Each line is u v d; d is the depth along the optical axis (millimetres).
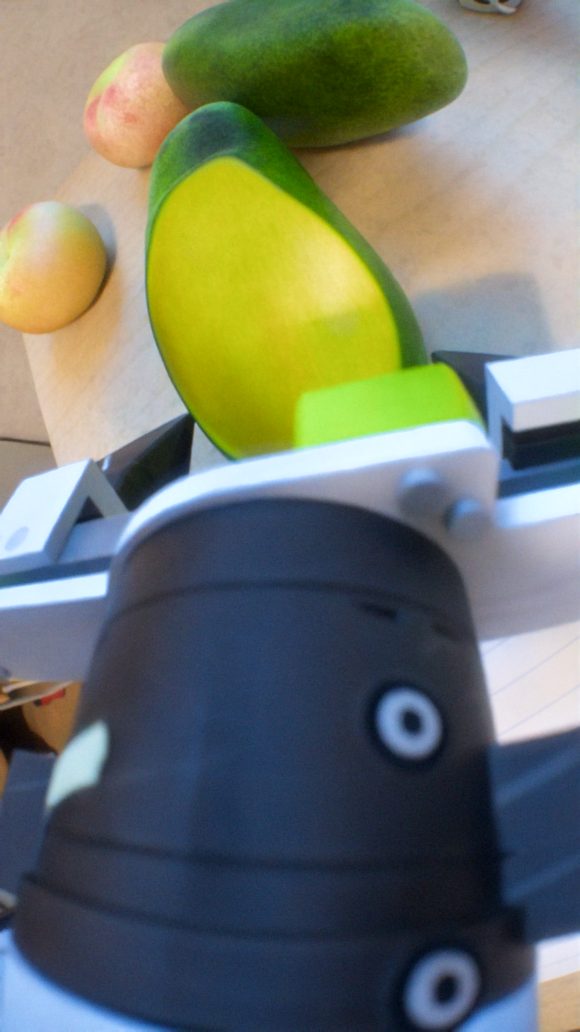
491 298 132
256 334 124
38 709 1485
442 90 88
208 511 51
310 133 125
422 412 51
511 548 54
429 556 50
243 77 102
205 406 138
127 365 212
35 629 76
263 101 109
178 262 125
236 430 137
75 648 79
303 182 111
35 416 698
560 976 97
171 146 117
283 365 124
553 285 121
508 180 125
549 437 68
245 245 116
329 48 81
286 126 122
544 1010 101
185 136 113
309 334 118
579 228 115
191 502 51
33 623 74
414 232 144
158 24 252
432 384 55
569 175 114
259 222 112
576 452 68
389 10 66
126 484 105
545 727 117
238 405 134
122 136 166
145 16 239
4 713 1637
